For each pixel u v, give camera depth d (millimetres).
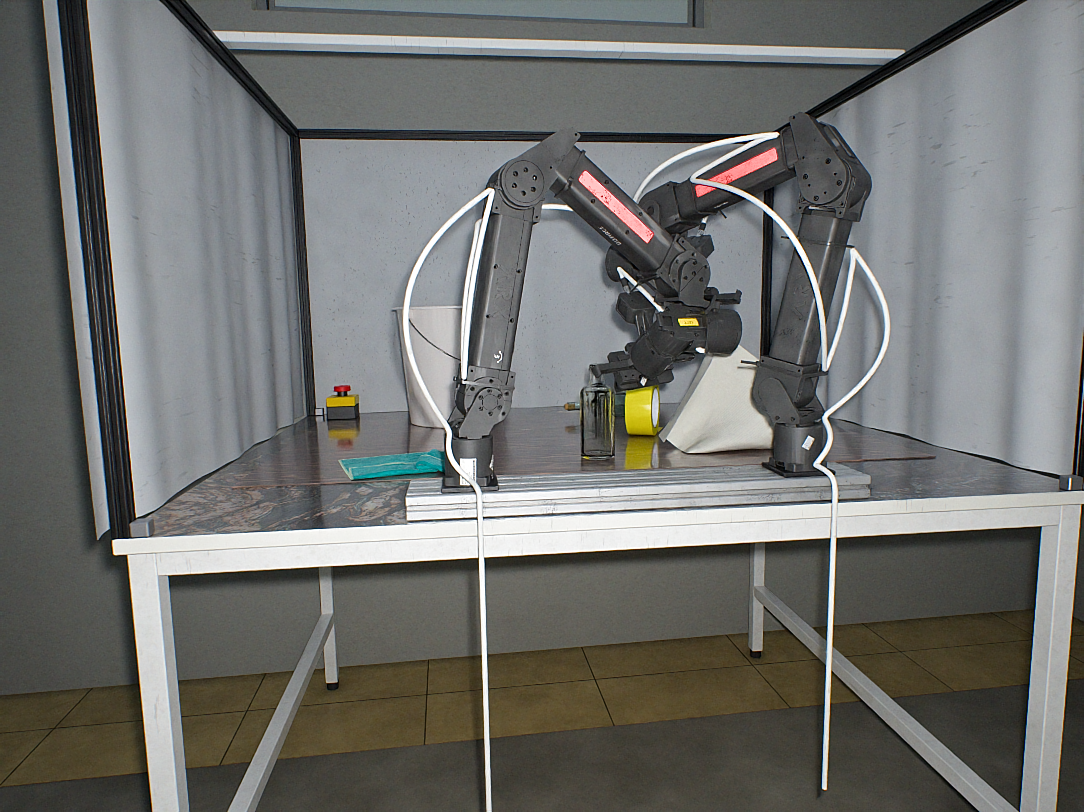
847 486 898
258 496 965
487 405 837
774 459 931
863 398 1461
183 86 1054
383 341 1805
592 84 1869
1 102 1680
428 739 1624
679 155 893
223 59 1191
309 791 1455
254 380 1381
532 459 1170
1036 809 988
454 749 1588
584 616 2055
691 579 2089
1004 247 1090
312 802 1421
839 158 811
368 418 1707
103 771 1529
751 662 1955
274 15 1740
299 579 1924
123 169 862
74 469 1807
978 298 1144
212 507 912
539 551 854
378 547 830
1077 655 1962
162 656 817
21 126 1692
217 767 1539
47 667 1859
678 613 2097
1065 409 993
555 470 1084
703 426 1230
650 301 999
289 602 1928
